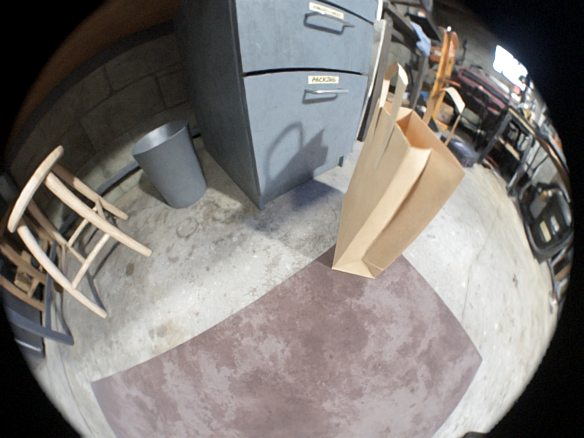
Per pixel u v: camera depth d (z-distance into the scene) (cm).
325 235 48.9
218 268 43.8
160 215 55.5
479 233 46.1
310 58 23.6
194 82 39.6
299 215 53.2
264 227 51.0
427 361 25.1
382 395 22.7
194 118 67.3
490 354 16.6
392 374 25.5
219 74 25.4
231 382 27.1
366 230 26.9
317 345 32.2
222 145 50.7
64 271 20.9
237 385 26.7
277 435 18.7
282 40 18.1
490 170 89.4
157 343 30.7
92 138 35.8
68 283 20.0
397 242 26.8
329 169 66.0
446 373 20.8
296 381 27.5
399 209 23.5
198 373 27.6
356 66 29.9
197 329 34.3
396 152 17.0
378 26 23.8
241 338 33.4
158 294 38.7
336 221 51.6
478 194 62.2
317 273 42.2
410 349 28.4
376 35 27.4
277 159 40.5
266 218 52.9
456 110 155.5
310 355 31.0
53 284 26.0
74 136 27.1
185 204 55.6
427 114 19.8
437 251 43.6
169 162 40.5
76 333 23.8
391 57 95.7
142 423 13.4
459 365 20.5
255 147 34.0
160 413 18.0
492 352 16.6
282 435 18.7
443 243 45.1
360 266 39.0
